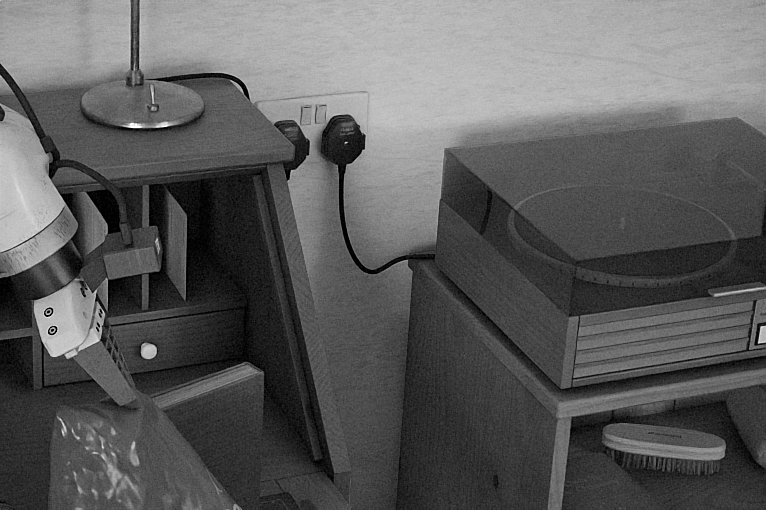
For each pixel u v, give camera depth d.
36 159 1.460
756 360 2.214
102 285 2.113
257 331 2.134
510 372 2.213
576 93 2.467
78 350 1.456
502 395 2.240
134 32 2.097
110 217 2.190
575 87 2.463
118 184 1.986
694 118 2.560
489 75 2.404
